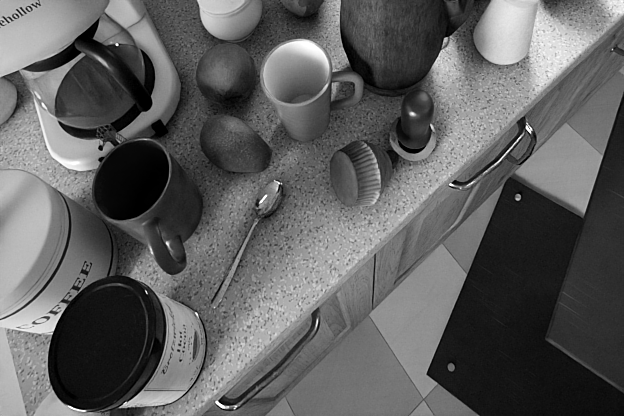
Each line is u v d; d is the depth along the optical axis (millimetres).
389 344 1237
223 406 505
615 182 655
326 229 486
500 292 1266
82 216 440
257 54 609
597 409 1120
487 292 1269
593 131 1496
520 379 1163
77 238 417
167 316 362
